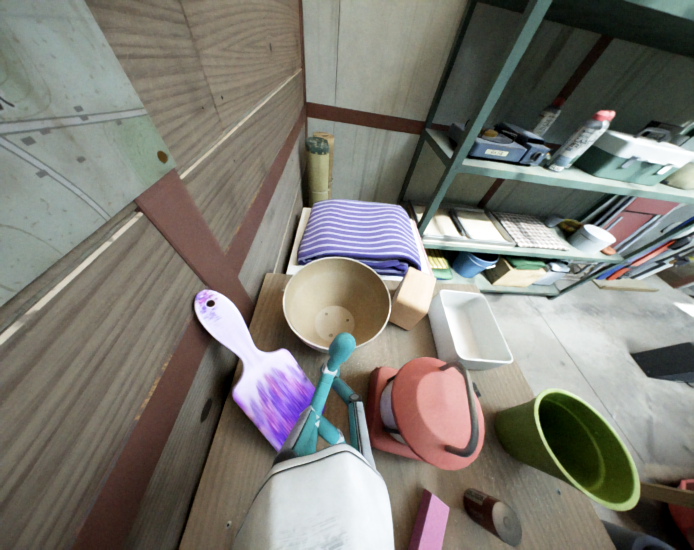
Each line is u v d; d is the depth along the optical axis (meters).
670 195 0.870
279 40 0.493
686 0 0.453
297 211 0.884
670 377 1.275
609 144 0.822
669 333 1.599
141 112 0.152
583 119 1.013
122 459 0.156
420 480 0.281
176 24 0.185
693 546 0.815
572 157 0.776
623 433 1.084
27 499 0.108
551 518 0.275
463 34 0.759
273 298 0.431
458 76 0.870
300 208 0.966
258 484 0.258
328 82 0.873
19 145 0.094
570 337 1.439
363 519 0.087
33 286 0.105
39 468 0.112
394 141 1.068
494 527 0.224
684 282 1.934
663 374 1.257
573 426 0.288
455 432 0.177
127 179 0.144
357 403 0.191
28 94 0.096
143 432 0.173
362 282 0.398
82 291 0.126
